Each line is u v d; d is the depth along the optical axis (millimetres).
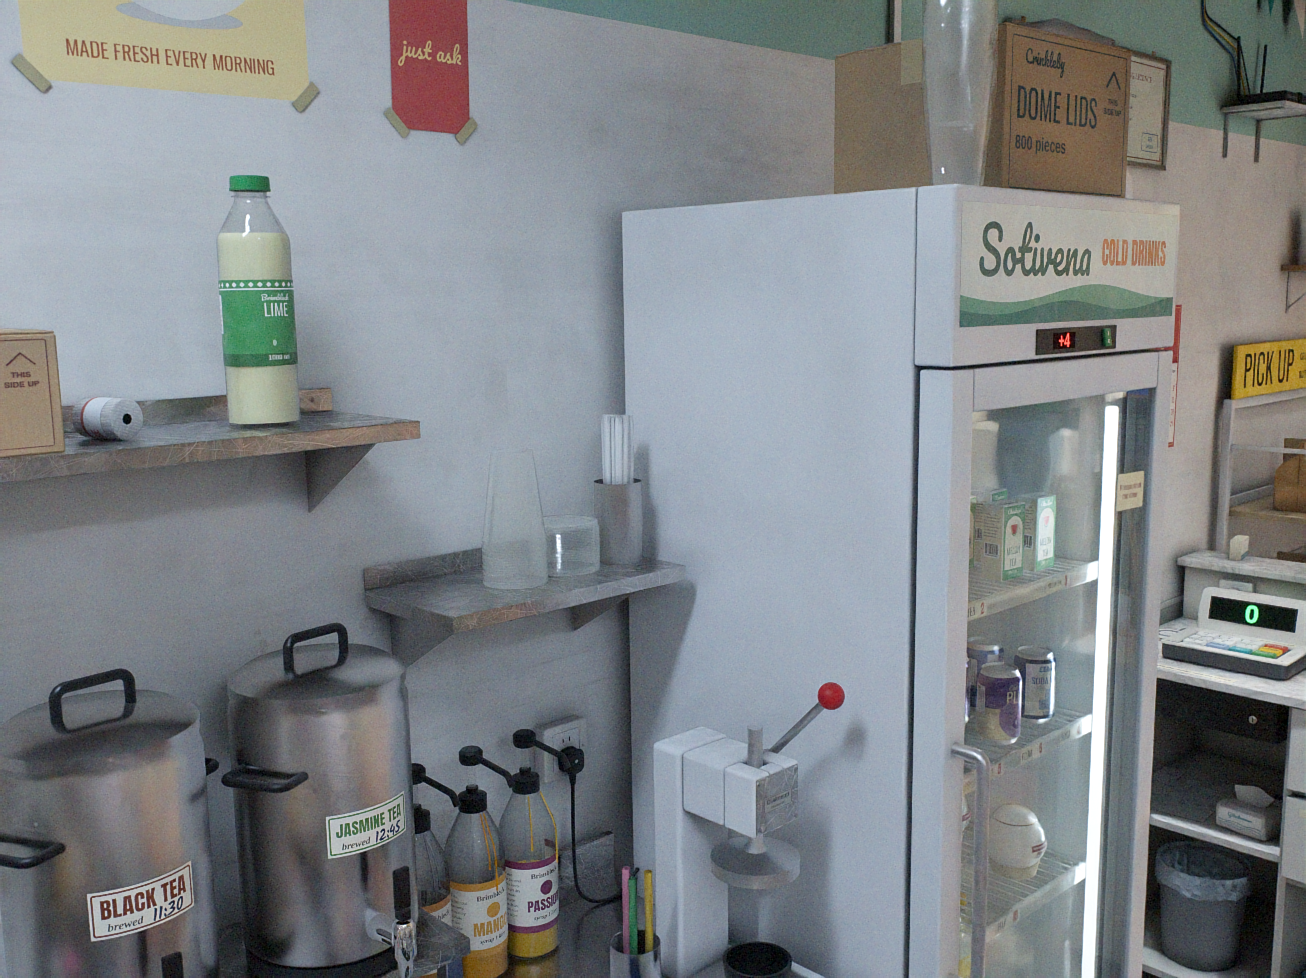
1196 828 3097
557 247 1888
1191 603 3505
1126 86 1905
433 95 1712
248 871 1453
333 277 1638
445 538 1803
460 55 1735
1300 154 3825
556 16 1842
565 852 1993
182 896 1301
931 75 1630
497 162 1797
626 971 1638
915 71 1801
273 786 1367
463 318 1785
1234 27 3416
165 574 1525
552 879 1840
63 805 1223
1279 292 3824
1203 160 3370
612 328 1981
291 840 1416
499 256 1817
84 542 1455
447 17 1714
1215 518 3669
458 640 1837
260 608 1616
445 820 1855
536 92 1832
